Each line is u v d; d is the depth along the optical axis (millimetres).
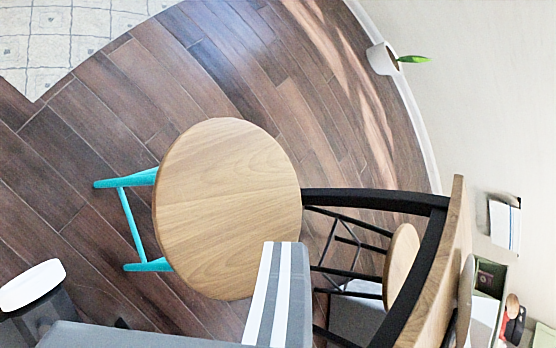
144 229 877
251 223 451
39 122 714
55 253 842
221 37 709
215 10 665
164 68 725
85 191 805
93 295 906
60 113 718
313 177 949
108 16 628
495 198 526
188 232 429
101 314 930
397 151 1024
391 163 1034
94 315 926
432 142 934
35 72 656
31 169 753
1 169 734
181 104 774
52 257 843
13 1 547
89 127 748
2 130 699
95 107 732
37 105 696
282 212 455
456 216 194
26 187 766
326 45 759
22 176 754
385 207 388
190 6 650
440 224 248
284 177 435
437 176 1082
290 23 707
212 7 659
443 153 886
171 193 404
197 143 388
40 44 627
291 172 434
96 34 646
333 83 831
